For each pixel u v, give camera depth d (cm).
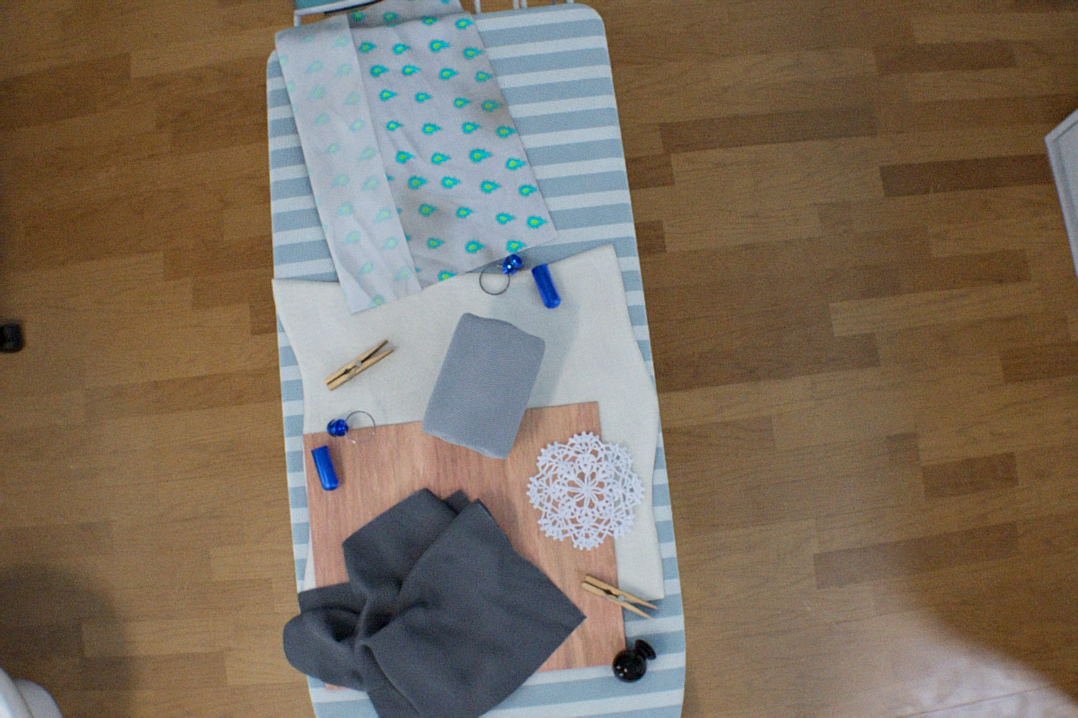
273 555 180.2
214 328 188.3
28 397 187.6
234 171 193.9
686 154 190.3
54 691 177.1
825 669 172.1
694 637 174.3
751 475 179.0
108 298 190.5
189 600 179.3
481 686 87.4
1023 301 182.3
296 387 93.8
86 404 186.8
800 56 193.0
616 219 95.4
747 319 184.1
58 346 189.2
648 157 190.5
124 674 177.2
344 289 94.7
